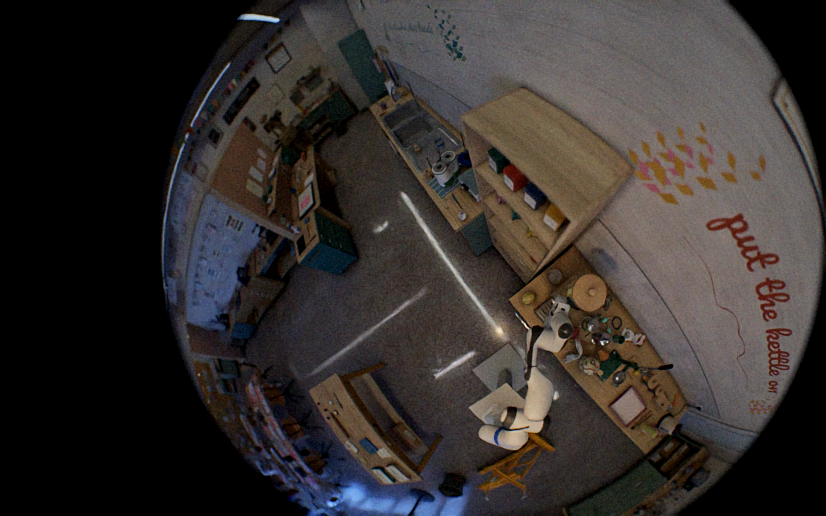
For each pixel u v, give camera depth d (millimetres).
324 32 1503
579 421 1605
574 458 1383
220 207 974
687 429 850
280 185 1884
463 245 2423
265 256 1803
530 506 1025
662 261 696
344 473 1145
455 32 752
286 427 888
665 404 833
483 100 1116
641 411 899
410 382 1918
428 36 943
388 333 2130
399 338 2106
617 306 1227
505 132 666
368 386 1644
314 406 1694
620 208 781
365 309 2242
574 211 551
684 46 163
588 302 884
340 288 2354
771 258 171
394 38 1322
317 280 2418
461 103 1365
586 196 563
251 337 2064
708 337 529
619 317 1199
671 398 877
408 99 2171
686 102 274
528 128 667
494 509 1034
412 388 1891
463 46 818
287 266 2303
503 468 1338
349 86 2934
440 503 1089
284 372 1867
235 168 925
